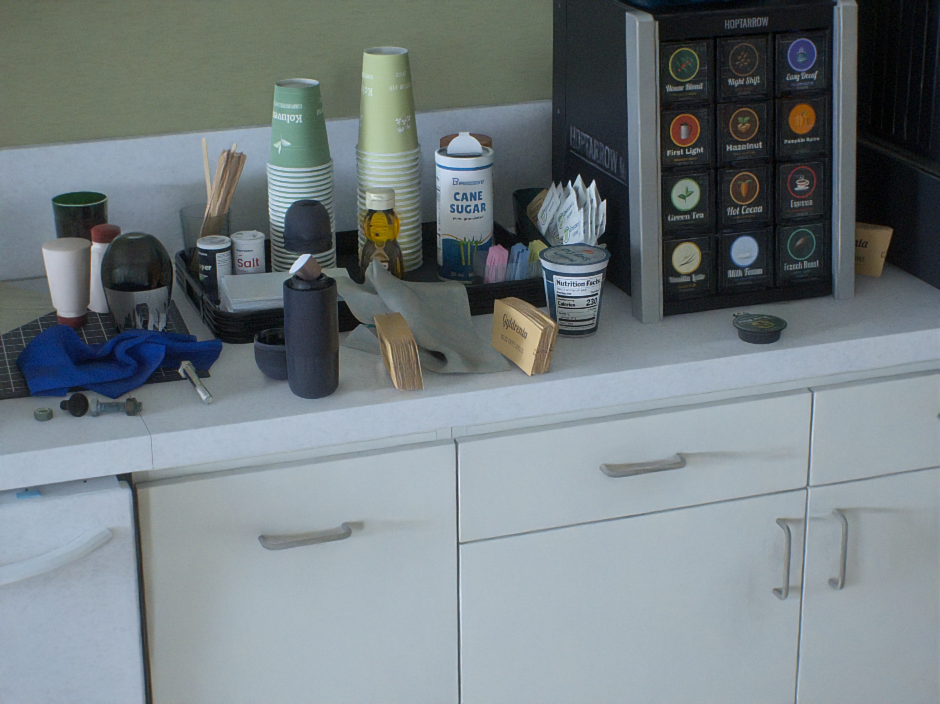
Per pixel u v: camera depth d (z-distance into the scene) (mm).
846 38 2554
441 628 2451
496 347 2449
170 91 2750
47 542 2205
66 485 2222
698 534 2535
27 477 2184
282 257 2702
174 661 2342
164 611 2316
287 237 2251
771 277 2613
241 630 2358
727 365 2443
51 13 2660
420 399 2316
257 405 2298
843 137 2586
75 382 2328
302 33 2786
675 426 2469
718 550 2554
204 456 2247
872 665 2703
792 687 2669
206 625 2340
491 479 2405
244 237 2611
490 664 2493
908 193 2698
